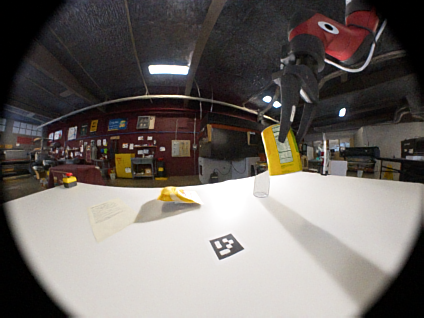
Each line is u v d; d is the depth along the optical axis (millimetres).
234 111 4889
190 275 54
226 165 2845
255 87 2918
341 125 2960
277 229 136
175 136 3932
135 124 3135
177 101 3804
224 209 256
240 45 1194
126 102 2674
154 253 78
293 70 67
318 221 98
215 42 1149
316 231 77
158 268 52
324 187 237
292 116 107
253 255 88
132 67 1214
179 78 2377
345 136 2729
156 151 3610
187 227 169
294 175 549
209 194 372
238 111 5171
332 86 1069
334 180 253
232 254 97
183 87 2900
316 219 108
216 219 207
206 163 2601
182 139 4060
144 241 95
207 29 621
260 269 57
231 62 1836
